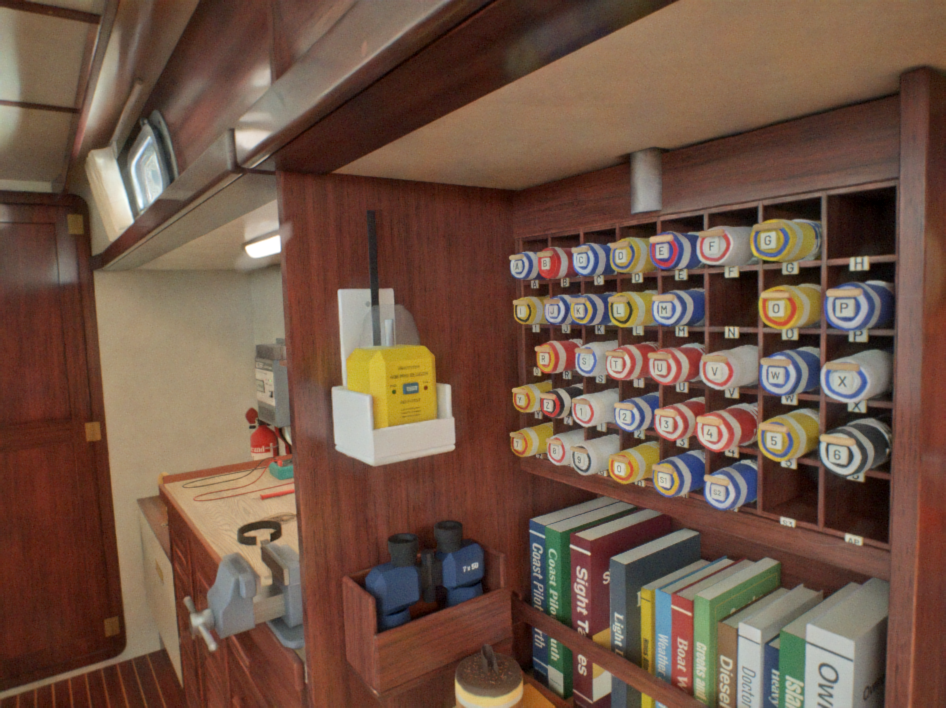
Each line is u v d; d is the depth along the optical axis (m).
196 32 1.009
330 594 0.814
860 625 0.606
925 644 0.515
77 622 2.324
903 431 0.493
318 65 0.502
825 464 0.567
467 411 0.930
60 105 1.409
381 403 0.727
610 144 0.694
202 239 1.460
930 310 0.482
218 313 2.577
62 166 1.964
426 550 0.844
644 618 0.839
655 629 0.838
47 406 2.240
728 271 0.671
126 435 2.397
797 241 0.586
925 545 0.501
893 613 0.508
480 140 0.658
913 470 0.489
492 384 0.955
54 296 2.237
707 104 0.557
